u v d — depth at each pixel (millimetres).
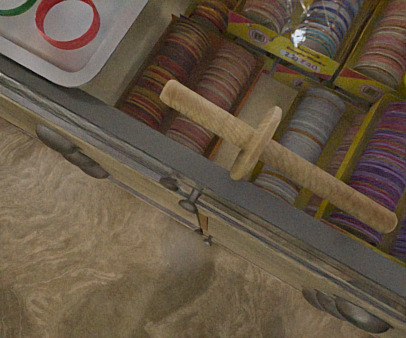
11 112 814
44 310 1264
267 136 309
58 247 1309
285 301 1260
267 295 1265
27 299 1272
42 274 1290
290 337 1235
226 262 1291
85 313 1260
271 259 687
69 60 407
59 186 1358
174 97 331
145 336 1241
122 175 765
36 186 1359
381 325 610
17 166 1377
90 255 1302
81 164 805
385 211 345
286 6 416
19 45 398
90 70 381
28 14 420
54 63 401
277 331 1240
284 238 365
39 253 1306
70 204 1343
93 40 412
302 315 1250
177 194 587
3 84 630
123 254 1301
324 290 680
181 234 1314
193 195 480
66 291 1276
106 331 1246
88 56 408
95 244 1310
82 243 1311
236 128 334
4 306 1269
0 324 1256
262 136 309
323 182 339
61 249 1308
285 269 719
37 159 1382
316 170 341
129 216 1330
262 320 1248
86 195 1349
